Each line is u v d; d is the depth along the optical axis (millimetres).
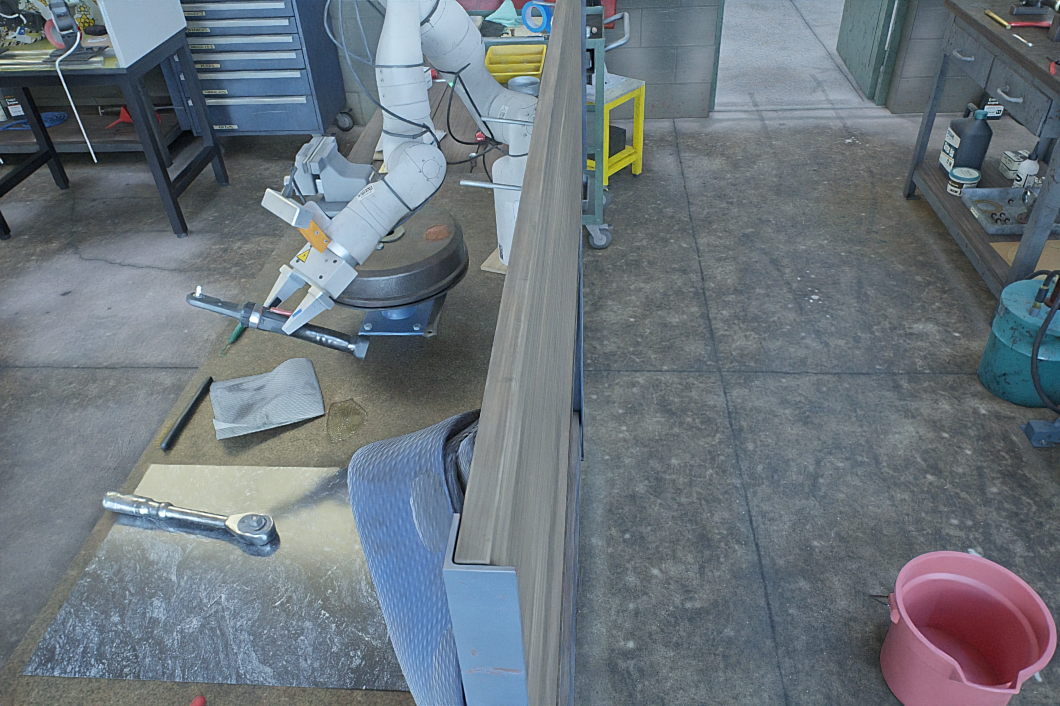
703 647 1888
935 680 1636
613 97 3508
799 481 2290
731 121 4439
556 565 846
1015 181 3255
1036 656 1624
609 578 2057
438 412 1245
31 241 3709
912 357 2711
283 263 1639
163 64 4065
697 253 3326
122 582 1013
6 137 4349
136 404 2718
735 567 2064
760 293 3066
